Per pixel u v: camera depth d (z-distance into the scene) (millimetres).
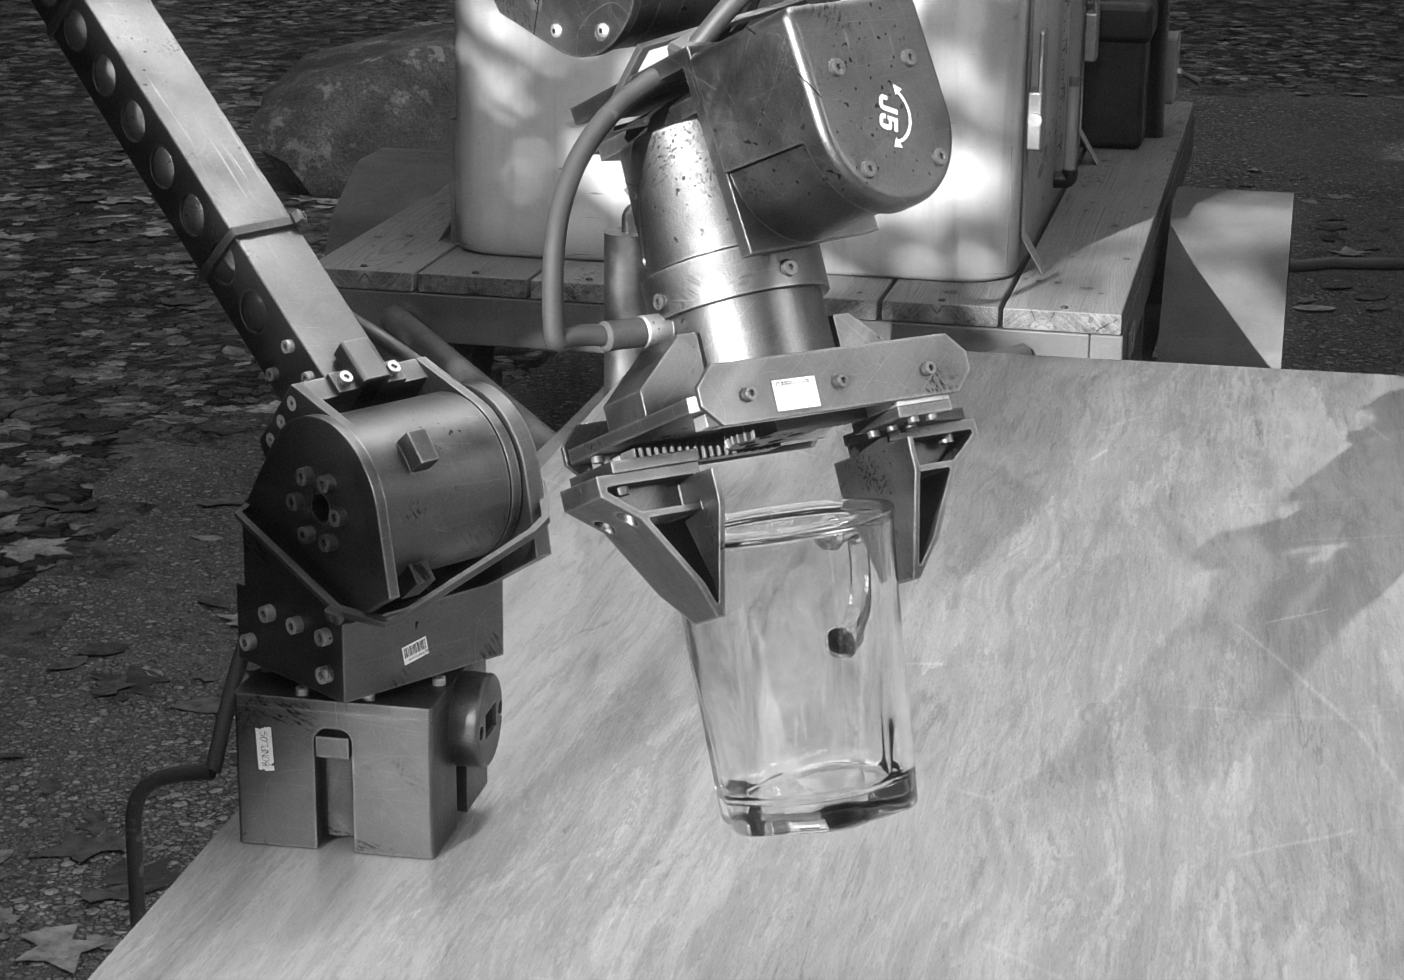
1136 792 1210
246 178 1168
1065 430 1772
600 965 1046
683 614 922
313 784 1135
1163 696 1322
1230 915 1093
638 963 1048
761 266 923
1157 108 4530
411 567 1095
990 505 1615
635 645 1382
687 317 931
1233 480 1668
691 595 911
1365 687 1336
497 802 1192
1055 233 3793
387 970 1040
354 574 1085
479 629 1150
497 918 1084
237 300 1150
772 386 897
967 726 1282
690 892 1108
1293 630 1413
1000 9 3395
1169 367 1931
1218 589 1474
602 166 3545
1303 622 1425
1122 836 1165
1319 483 1664
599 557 1515
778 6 945
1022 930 1078
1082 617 1429
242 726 1134
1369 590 1475
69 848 3018
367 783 1131
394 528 1076
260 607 1131
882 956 1055
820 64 877
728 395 887
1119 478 1670
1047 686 1333
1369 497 1638
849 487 981
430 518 1088
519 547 1110
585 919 1084
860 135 881
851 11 892
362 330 1143
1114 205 3989
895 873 1127
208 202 1152
